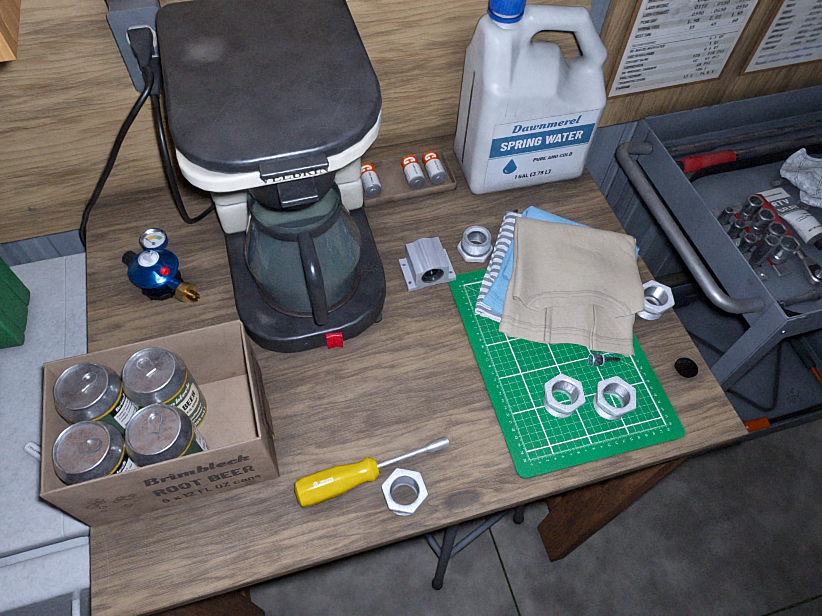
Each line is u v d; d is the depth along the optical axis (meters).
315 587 1.479
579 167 0.959
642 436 0.753
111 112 0.832
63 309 0.902
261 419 0.649
